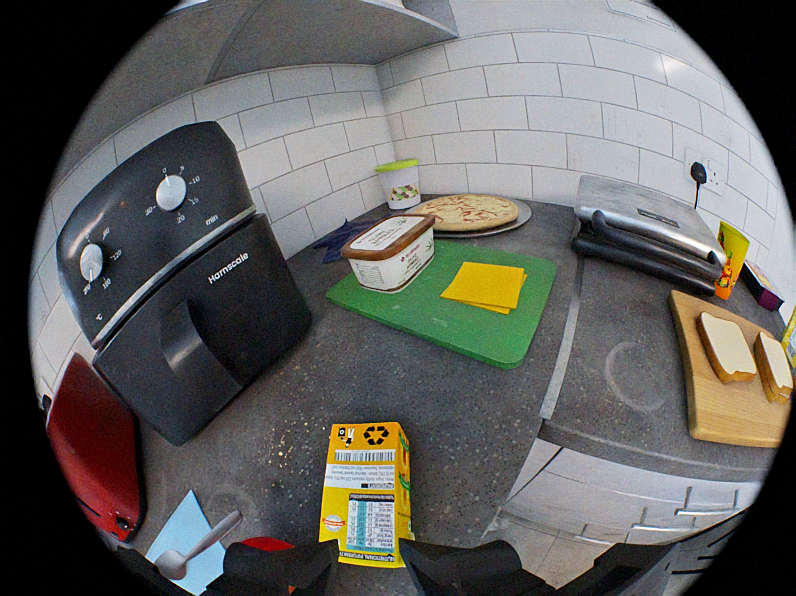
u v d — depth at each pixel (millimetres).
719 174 174
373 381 248
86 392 93
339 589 92
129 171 77
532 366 225
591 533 404
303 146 502
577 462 224
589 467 216
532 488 355
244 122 352
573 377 203
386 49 423
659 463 115
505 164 591
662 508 163
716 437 78
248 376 233
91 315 73
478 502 142
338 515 115
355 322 327
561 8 166
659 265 251
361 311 329
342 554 94
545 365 222
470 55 406
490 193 677
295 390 253
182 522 107
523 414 190
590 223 309
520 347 233
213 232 167
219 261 180
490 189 668
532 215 517
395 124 679
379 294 347
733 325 126
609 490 221
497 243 430
